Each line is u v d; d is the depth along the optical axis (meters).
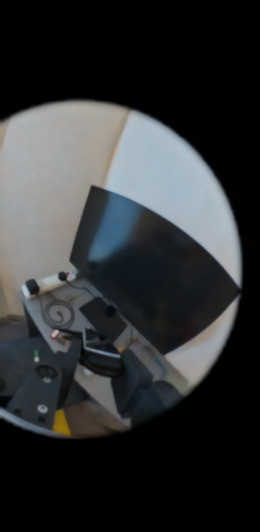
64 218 0.560
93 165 0.409
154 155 0.284
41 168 0.396
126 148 0.348
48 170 0.407
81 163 0.401
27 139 0.294
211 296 0.185
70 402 0.381
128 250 0.360
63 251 0.676
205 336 0.276
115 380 0.060
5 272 0.724
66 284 0.651
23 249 0.638
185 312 0.251
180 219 0.311
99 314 0.546
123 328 0.516
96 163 0.408
